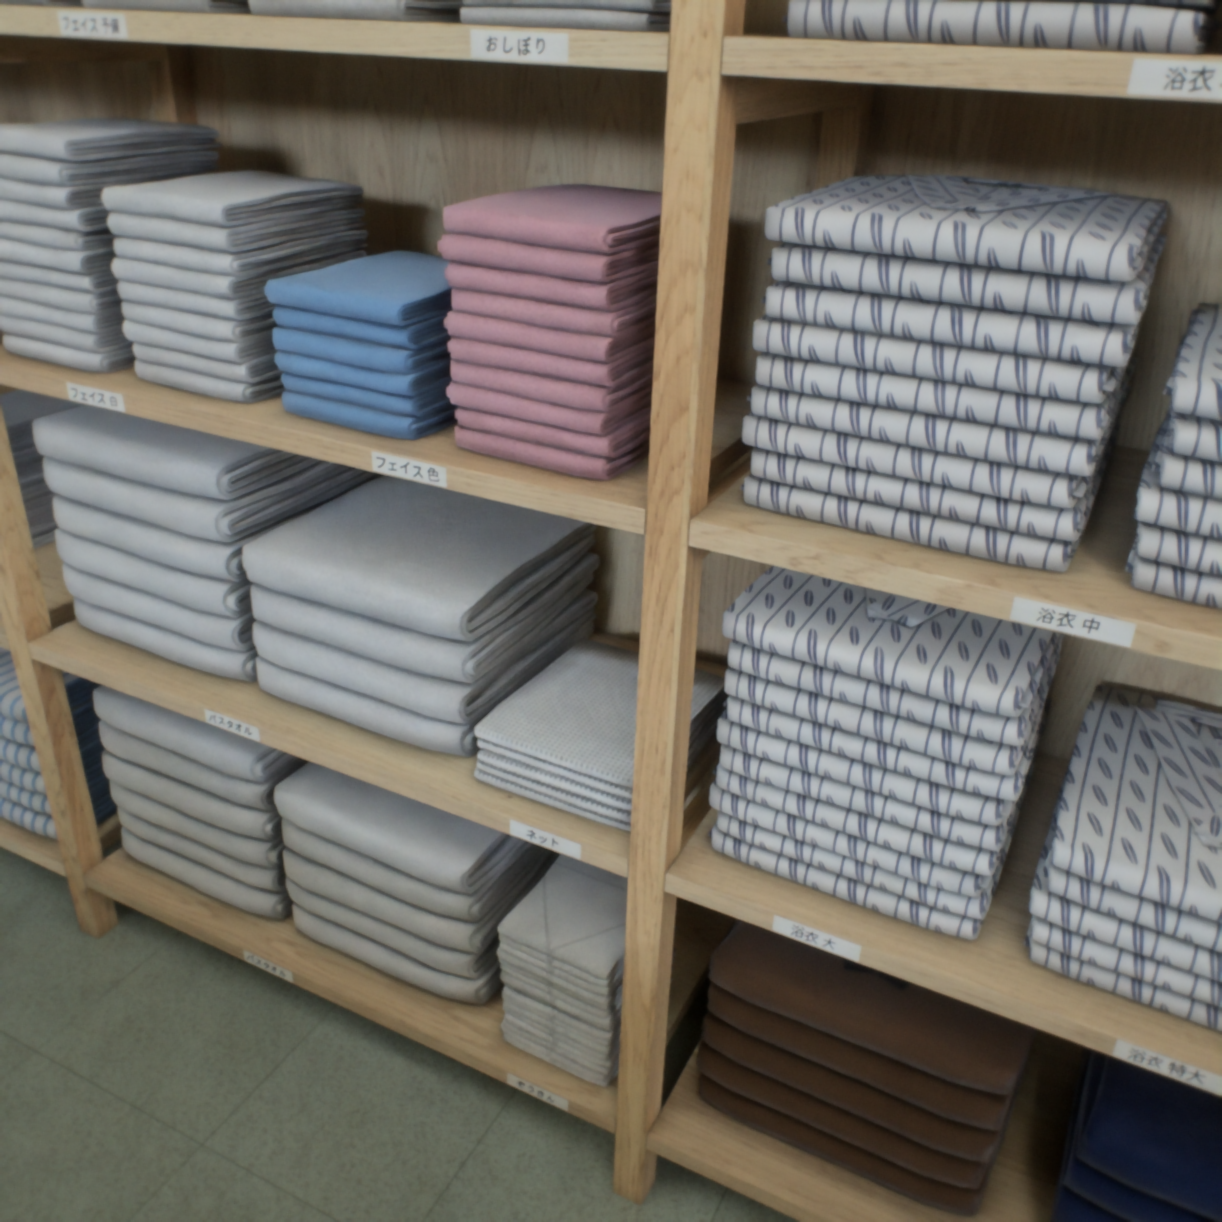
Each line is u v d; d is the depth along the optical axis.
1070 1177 1.132
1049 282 0.785
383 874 1.409
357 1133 1.436
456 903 1.377
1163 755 1.083
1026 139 1.078
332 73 1.394
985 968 1.018
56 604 1.570
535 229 0.925
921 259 0.835
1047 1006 0.980
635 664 1.347
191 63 1.484
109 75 1.555
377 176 1.424
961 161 1.111
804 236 0.843
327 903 1.493
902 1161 1.202
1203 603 0.825
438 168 1.380
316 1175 1.382
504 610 1.256
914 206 0.864
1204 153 1.018
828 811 1.048
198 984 1.645
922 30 0.752
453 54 0.868
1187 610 0.822
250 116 1.475
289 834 1.478
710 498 1.049
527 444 1.028
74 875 1.669
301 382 1.121
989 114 1.084
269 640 1.328
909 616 1.020
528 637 1.320
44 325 1.260
